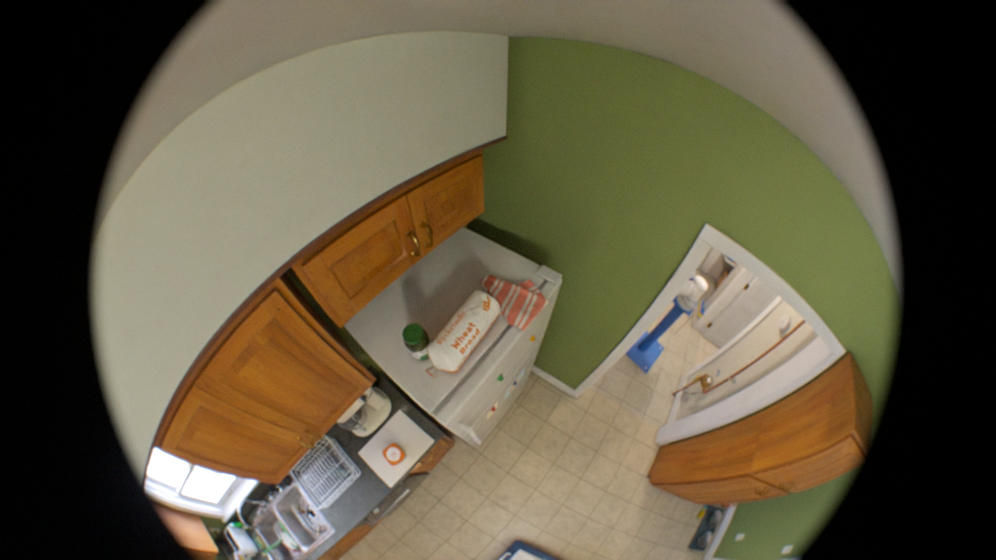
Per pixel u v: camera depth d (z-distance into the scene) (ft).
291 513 2.835
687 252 2.738
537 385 7.907
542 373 7.902
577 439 6.709
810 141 0.559
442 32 1.495
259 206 1.205
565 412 7.296
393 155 2.018
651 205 2.724
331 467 3.455
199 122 0.466
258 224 1.257
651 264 3.251
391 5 0.529
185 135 0.412
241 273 1.259
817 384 1.411
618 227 3.260
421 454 4.045
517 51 2.282
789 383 2.113
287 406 2.063
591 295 4.464
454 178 2.848
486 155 3.845
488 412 4.187
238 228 1.115
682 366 8.019
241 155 0.896
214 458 1.046
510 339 2.950
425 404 2.425
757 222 1.785
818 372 1.464
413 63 1.549
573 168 3.110
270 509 2.439
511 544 4.610
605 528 4.694
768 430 2.226
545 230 4.180
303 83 0.976
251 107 0.764
